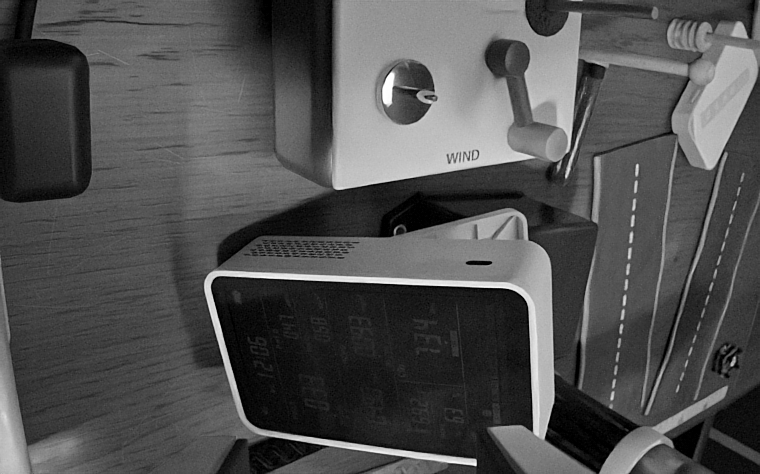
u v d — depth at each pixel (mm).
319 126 245
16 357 251
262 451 334
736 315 633
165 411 298
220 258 292
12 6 214
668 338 556
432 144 266
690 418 644
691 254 535
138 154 258
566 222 330
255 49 272
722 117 470
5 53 130
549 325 252
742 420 2020
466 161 279
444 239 261
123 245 265
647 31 416
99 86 241
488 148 284
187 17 252
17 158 136
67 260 253
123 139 252
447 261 242
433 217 331
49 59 135
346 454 373
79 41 231
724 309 599
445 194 348
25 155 137
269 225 302
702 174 509
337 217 322
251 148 285
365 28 233
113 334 273
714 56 452
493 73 273
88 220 254
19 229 238
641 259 483
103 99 243
